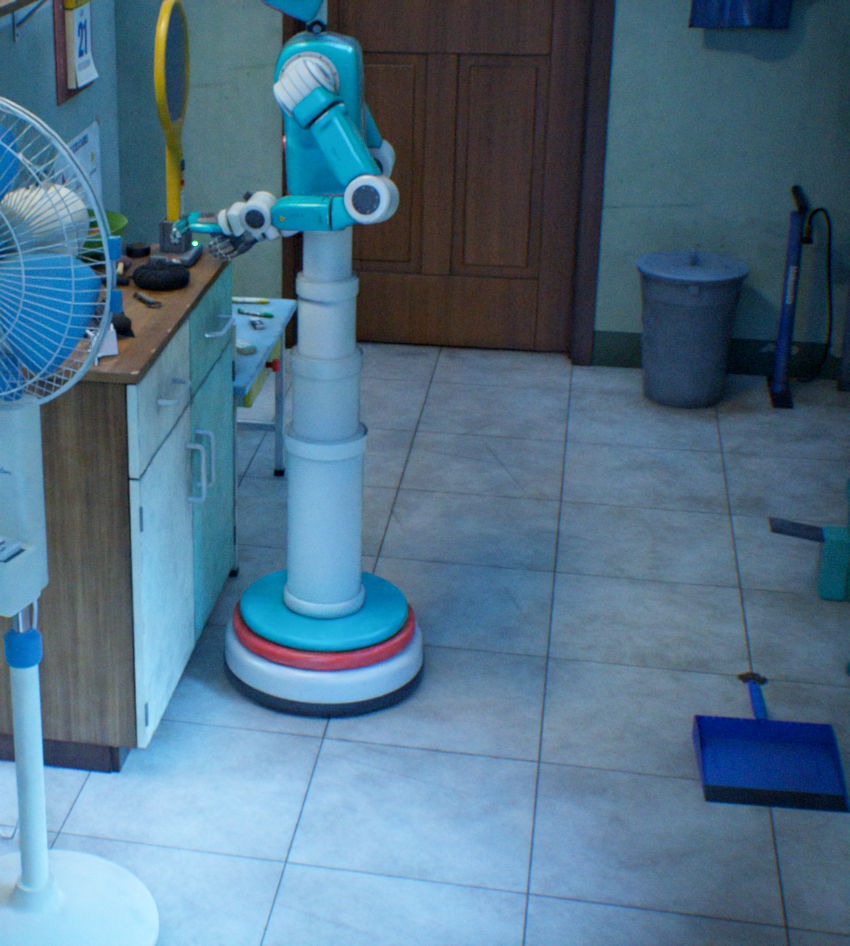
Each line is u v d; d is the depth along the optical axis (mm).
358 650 3340
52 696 3154
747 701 3373
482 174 5185
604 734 3273
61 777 3177
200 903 2821
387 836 2982
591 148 4983
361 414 4869
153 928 2722
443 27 5066
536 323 5291
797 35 4758
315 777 3158
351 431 3309
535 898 2814
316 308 3223
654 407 4868
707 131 4900
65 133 3906
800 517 4162
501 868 2890
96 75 3989
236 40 5144
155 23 5187
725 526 4124
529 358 5279
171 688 3310
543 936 2724
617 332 5154
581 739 3259
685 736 3260
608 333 5162
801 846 2929
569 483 4383
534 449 4599
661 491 4324
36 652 2570
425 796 3093
